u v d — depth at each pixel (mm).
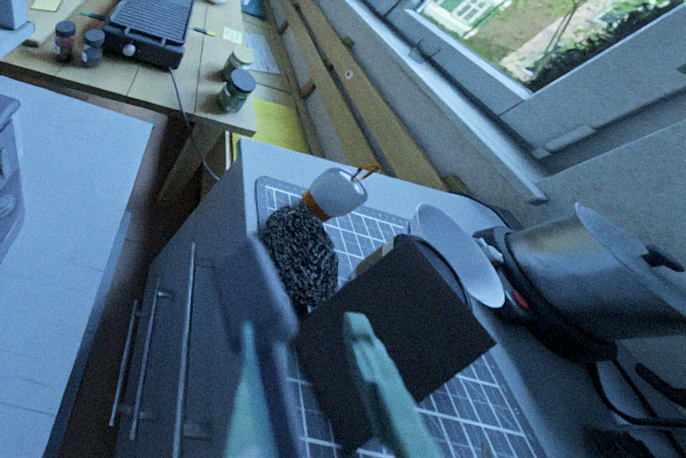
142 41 579
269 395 78
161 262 665
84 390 617
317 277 246
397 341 207
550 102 523
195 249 376
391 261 230
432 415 224
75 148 443
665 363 308
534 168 492
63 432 561
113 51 634
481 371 260
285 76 1272
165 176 1085
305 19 1424
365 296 226
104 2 827
